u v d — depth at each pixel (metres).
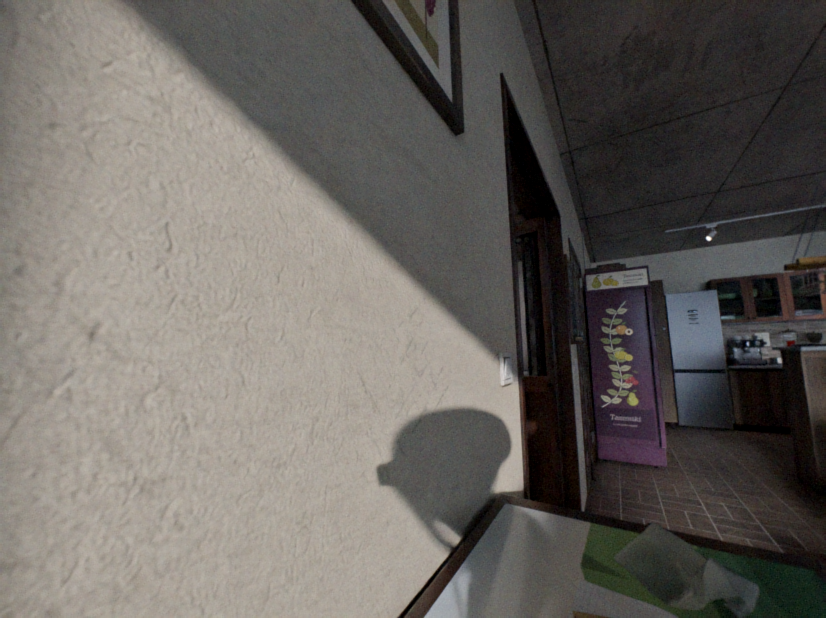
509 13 1.339
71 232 0.179
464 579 0.440
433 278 0.553
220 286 0.248
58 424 0.169
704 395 4.508
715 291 4.545
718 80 1.893
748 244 4.881
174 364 0.218
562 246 2.186
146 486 0.199
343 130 0.385
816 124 2.267
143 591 0.193
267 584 0.260
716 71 1.829
